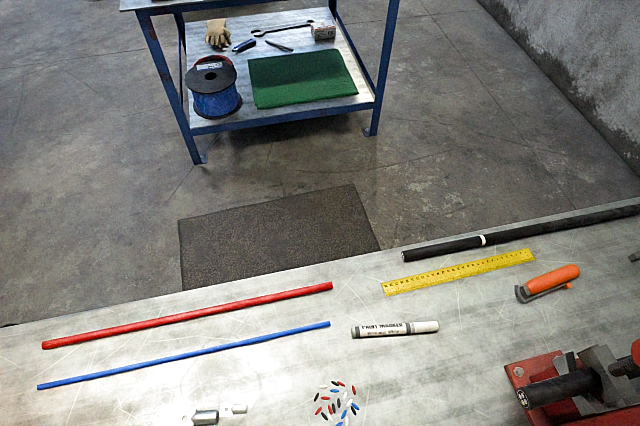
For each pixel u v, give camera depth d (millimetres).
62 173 1988
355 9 2951
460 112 2284
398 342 619
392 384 583
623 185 1978
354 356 606
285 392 575
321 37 2258
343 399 567
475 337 625
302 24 2338
